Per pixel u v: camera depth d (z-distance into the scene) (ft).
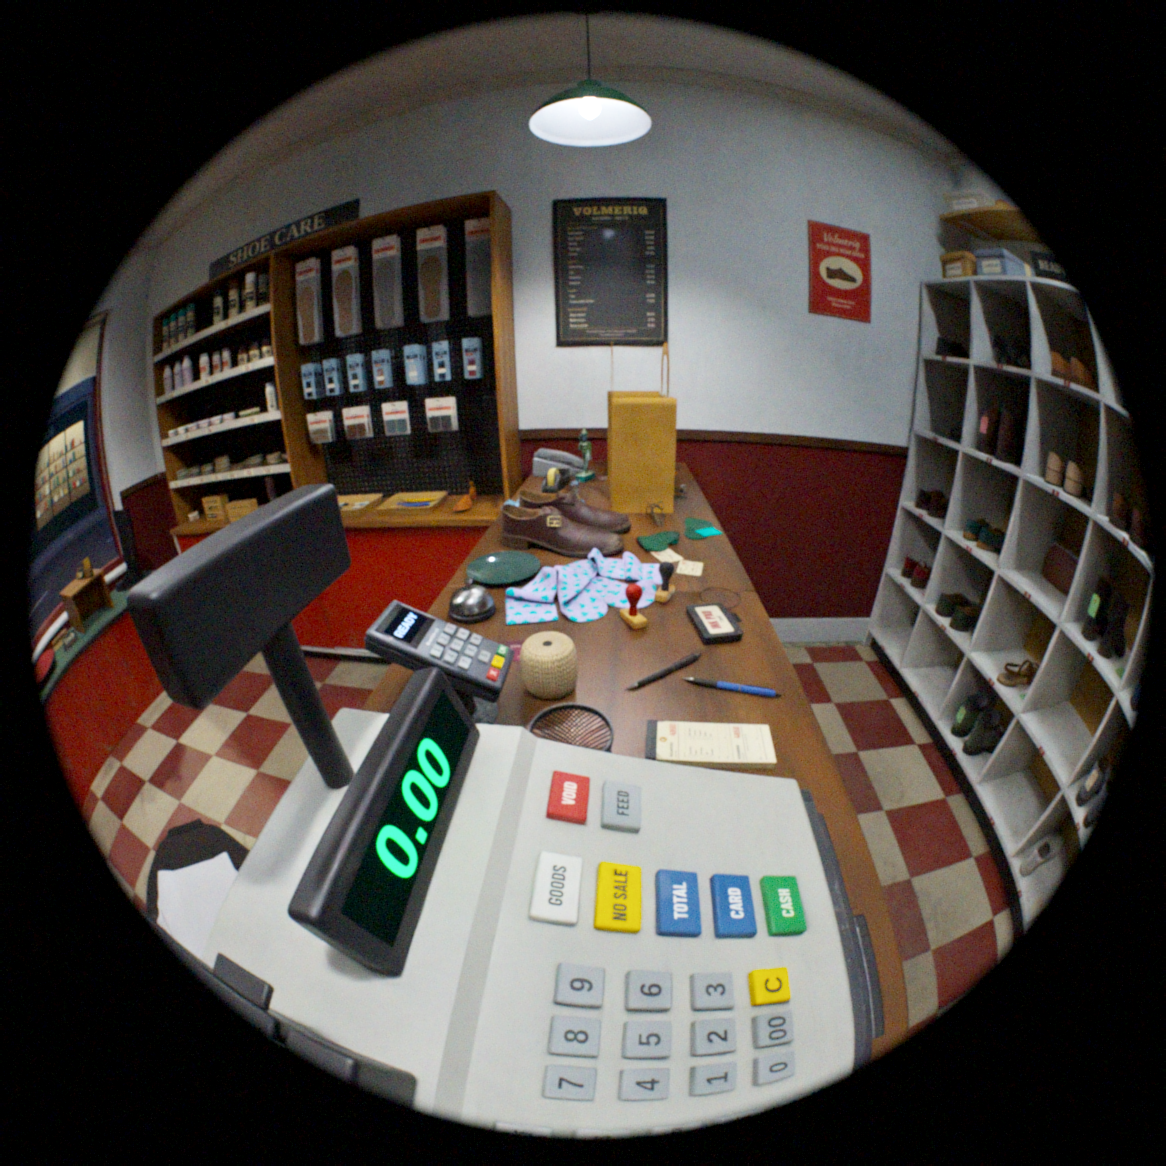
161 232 3.893
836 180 4.118
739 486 6.278
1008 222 2.428
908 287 4.687
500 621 2.544
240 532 0.540
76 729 3.308
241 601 0.531
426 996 0.441
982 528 4.266
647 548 3.359
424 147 4.278
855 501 6.207
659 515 4.135
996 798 3.500
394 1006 0.413
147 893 2.325
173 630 0.402
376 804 0.581
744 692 1.946
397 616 1.685
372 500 6.123
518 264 5.130
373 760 0.652
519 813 0.799
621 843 0.787
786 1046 0.409
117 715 4.514
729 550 3.398
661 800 0.898
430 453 6.275
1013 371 3.194
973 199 2.768
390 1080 0.232
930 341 4.863
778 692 1.942
